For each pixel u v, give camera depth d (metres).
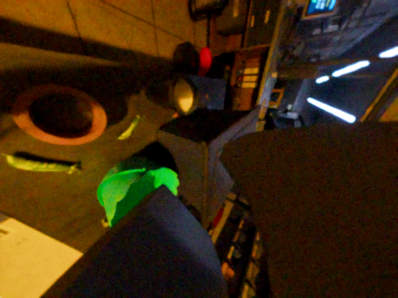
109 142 0.277
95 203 0.292
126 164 0.296
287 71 1.597
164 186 0.068
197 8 1.192
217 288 0.055
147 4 0.945
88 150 0.249
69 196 0.246
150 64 1.103
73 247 0.281
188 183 0.345
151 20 1.001
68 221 0.258
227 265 1.130
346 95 2.986
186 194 0.391
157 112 0.358
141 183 0.385
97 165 0.271
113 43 0.850
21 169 0.187
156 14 1.018
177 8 1.151
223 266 1.123
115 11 0.809
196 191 0.328
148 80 0.307
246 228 1.557
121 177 0.259
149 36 1.025
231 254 1.206
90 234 0.305
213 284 0.054
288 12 1.043
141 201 0.056
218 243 1.506
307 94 8.320
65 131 0.214
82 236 0.290
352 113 2.443
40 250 0.234
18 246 0.208
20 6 0.550
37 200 0.211
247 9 1.473
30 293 0.241
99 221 0.313
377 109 1.222
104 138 0.266
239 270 1.284
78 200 0.261
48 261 0.249
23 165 0.181
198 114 0.503
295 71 1.547
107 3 0.769
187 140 0.274
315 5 1.120
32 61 0.167
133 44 0.949
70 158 0.230
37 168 0.194
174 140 0.309
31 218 0.212
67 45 0.690
